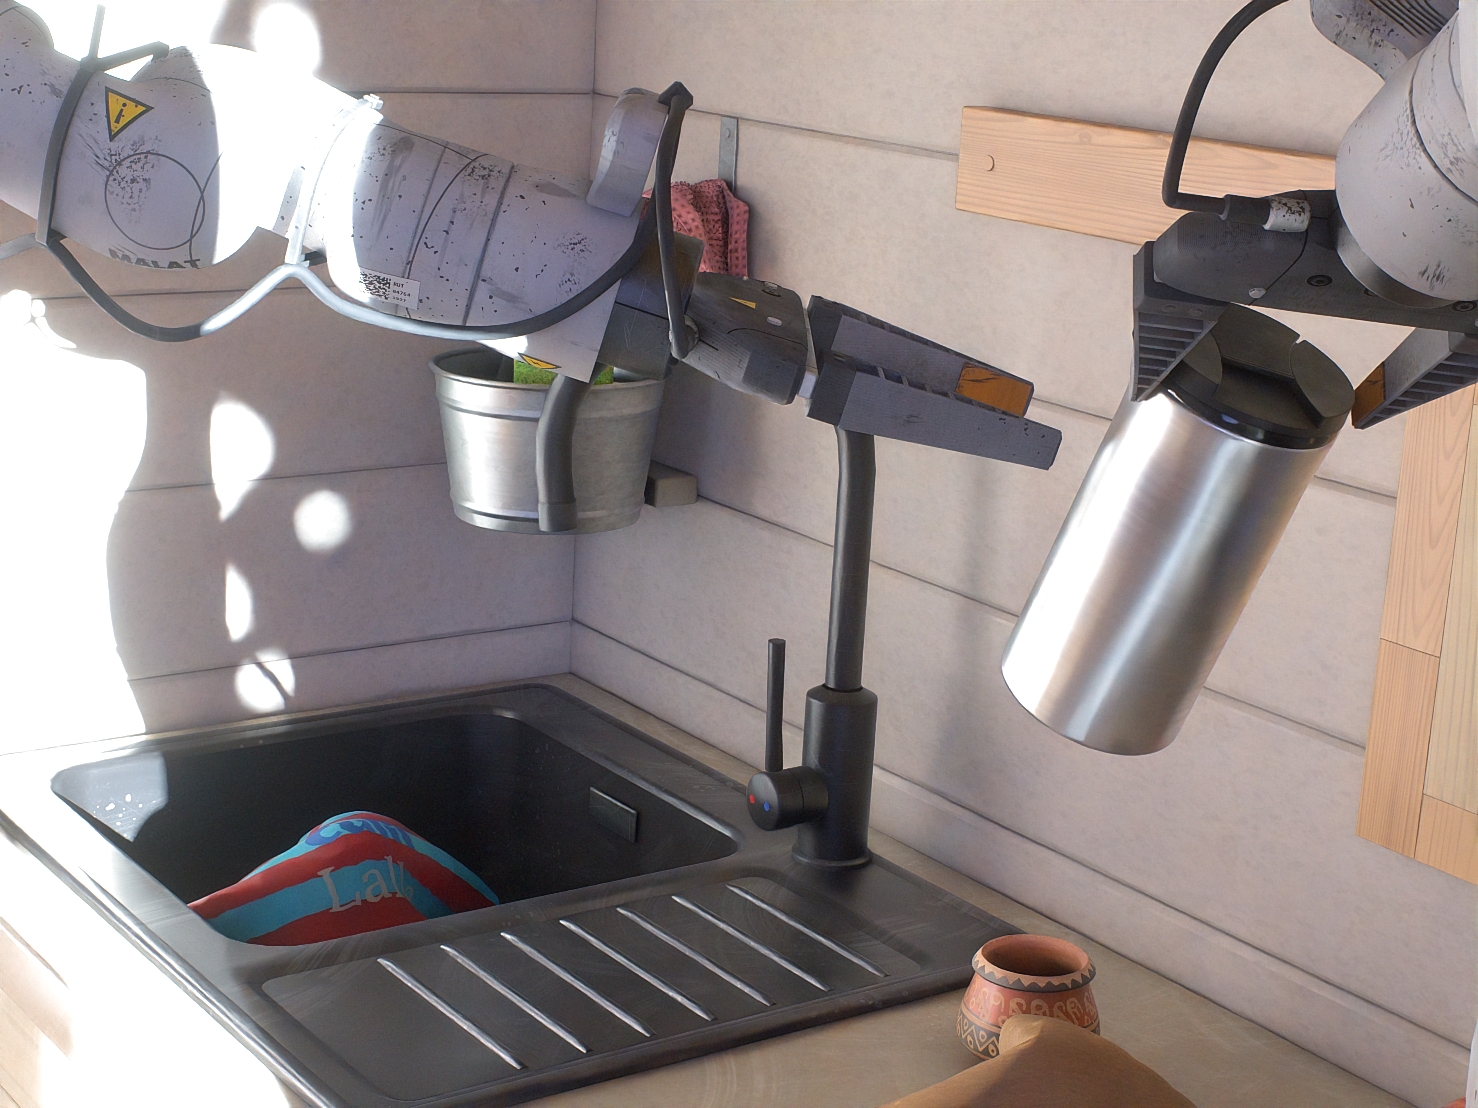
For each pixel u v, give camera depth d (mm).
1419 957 1367
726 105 1808
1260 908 1460
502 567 2004
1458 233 760
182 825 1812
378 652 1956
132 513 1808
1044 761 1600
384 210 932
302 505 1887
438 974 1462
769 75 1762
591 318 941
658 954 1507
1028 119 1521
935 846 1698
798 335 931
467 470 1792
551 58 1920
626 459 1793
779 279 1776
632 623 1982
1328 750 1404
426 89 1867
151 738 1840
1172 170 817
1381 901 1385
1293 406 952
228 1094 1307
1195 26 1431
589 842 1855
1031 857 1618
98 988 1423
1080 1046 1269
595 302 939
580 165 1957
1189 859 1503
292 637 1907
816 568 1777
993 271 1591
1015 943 1412
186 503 1831
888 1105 1238
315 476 1891
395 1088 1320
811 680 1796
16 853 1611
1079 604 996
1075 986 1361
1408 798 1326
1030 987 1356
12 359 1729
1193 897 1504
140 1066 1339
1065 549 1003
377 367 1895
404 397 1915
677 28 1848
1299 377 965
